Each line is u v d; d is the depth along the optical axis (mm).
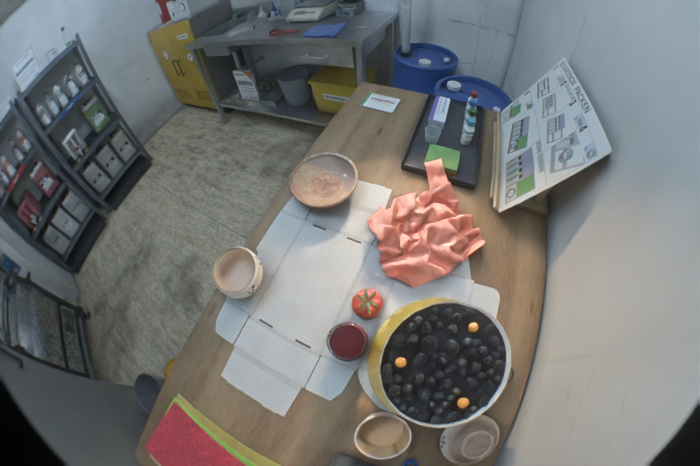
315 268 503
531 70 906
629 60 234
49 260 937
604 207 303
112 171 1707
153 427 228
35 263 686
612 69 298
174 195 1752
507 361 273
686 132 110
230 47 1683
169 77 2260
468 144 691
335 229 559
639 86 215
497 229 527
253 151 1993
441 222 495
